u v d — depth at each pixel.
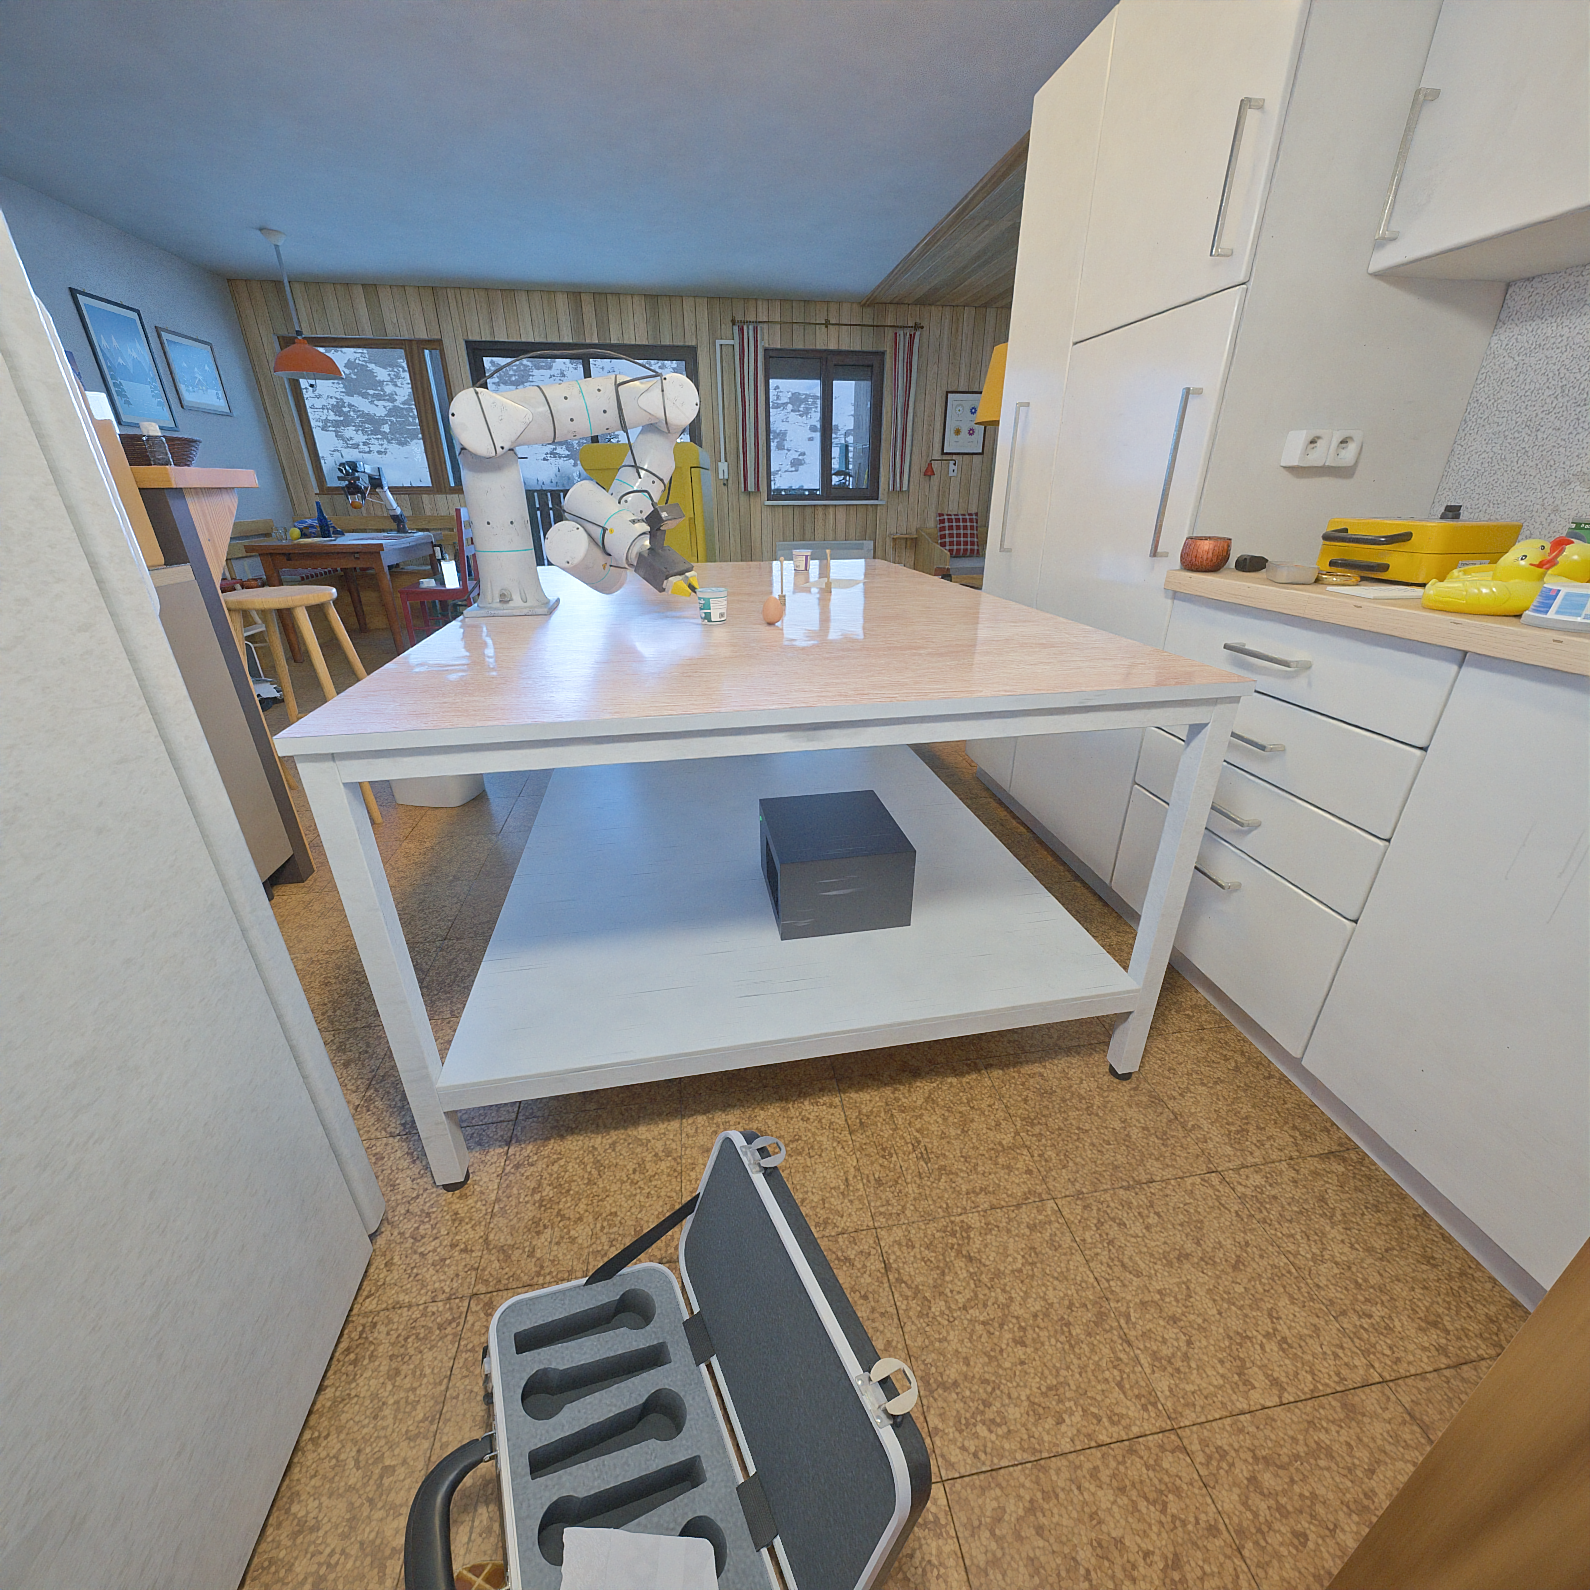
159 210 3.687
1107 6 2.145
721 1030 1.131
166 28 2.232
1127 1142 1.199
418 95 2.617
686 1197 1.109
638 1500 0.751
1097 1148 1.189
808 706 0.881
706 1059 1.104
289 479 5.429
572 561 1.436
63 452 0.587
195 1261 0.667
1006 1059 1.374
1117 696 0.957
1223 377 1.301
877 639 1.267
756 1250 0.825
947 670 1.051
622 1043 1.105
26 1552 0.493
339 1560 0.734
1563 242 1.097
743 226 3.939
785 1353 0.750
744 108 2.714
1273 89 1.147
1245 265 1.229
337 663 4.515
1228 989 1.386
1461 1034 0.959
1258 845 1.286
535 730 0.826
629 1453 0.751
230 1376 0.703
